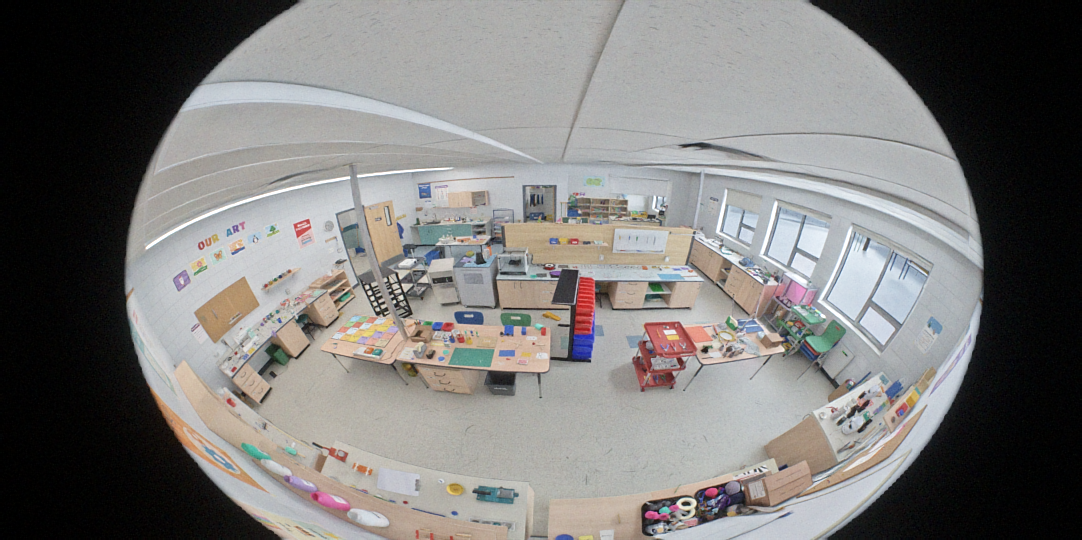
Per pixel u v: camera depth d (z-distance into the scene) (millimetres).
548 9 117
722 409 2173
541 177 7033
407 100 416
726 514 590
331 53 103
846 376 1772
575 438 2030
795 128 382
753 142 737
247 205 1869
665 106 522
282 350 2383
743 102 342
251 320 2069
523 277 3939
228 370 1213
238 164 342
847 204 1956
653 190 7142
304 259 3350
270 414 1436
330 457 935
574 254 4371
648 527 637
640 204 11026
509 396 2566
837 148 370
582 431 2114
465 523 569
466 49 213
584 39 198
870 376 1322
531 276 3964
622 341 3512
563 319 4055
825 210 2433
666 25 127
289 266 2987
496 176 7009
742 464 1384
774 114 346
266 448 419
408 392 2465
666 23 122
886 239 1359
